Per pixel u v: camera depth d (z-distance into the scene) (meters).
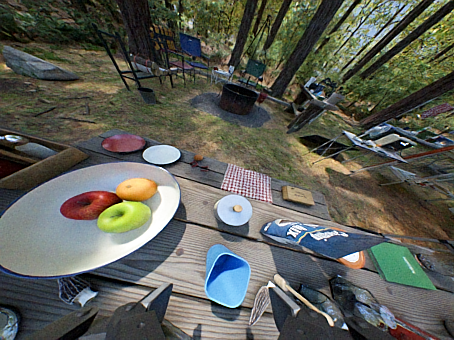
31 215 0.173
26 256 0.144
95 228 0.210
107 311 0.161
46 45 2.155
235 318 0.187
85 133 1.126
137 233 0.212
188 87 2.656
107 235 0.205
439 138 2.417
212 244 0.244
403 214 1.622
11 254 0.138
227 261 0.220
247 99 2.072
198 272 0.210
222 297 0.143
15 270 0.127
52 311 0.151
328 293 0.241
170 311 0.175
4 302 0.146
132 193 0.210
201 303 0.189
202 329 0.172
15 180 0.201
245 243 0.261
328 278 0.259
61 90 1.443
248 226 0.288
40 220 0.179
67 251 0.169
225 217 0.230
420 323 0.249
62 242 0.176
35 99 1.241
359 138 1.541
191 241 0.238
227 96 2.095
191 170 0.691
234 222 0.228
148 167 0.266
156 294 0.065
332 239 0.170
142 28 2.469
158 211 0.253
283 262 0.256
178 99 2.127
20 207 0.165
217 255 0.166
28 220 0.169
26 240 0.157
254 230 0.285
